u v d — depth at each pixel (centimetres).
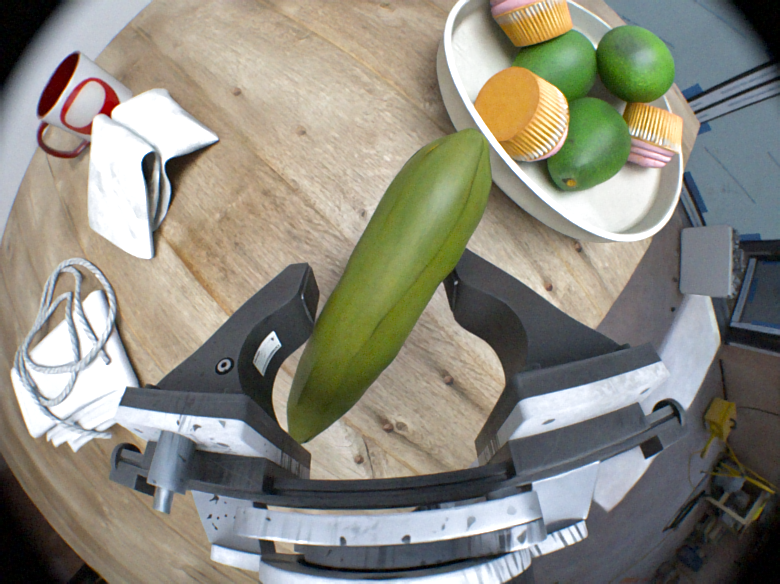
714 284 90.3
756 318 103.0
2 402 17.4
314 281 11.1
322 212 21.9
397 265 8.4
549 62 14.5
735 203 76.9
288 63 20.3
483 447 7.1
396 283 8.7
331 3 19.9
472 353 23.9
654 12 47.6
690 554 146.3
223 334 7.8
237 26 19.1
